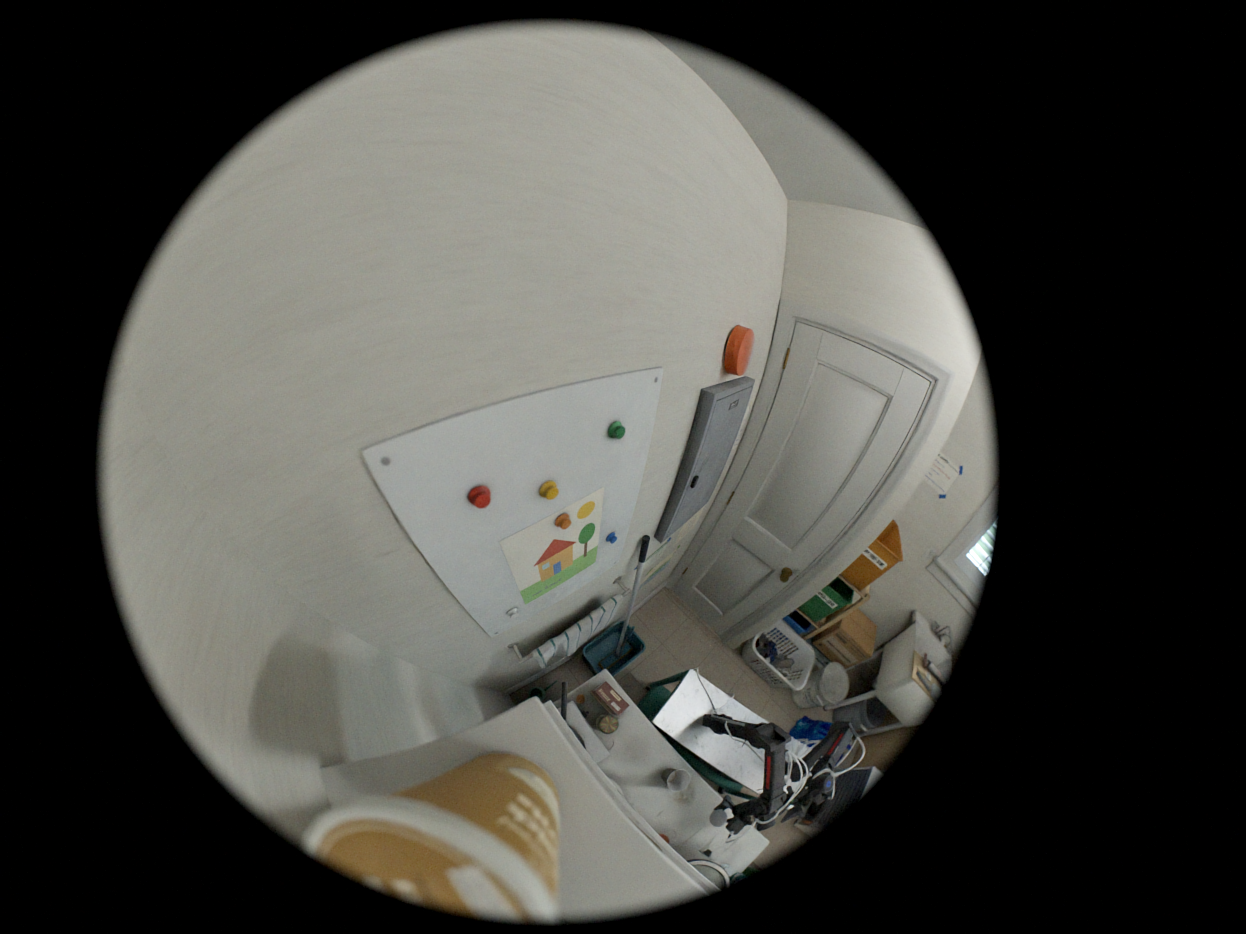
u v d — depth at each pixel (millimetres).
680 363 405
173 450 67
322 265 105
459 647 530
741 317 454
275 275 84
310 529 203
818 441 633
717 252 300
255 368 109
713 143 144
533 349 252
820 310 436
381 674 319
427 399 220
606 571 752
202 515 102
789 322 566
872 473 439
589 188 165
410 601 349
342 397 172
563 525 413
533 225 172
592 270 230
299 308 112
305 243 86
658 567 1228
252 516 151
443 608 406
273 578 188
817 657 917
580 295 242
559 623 818
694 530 1301
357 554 254
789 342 606
